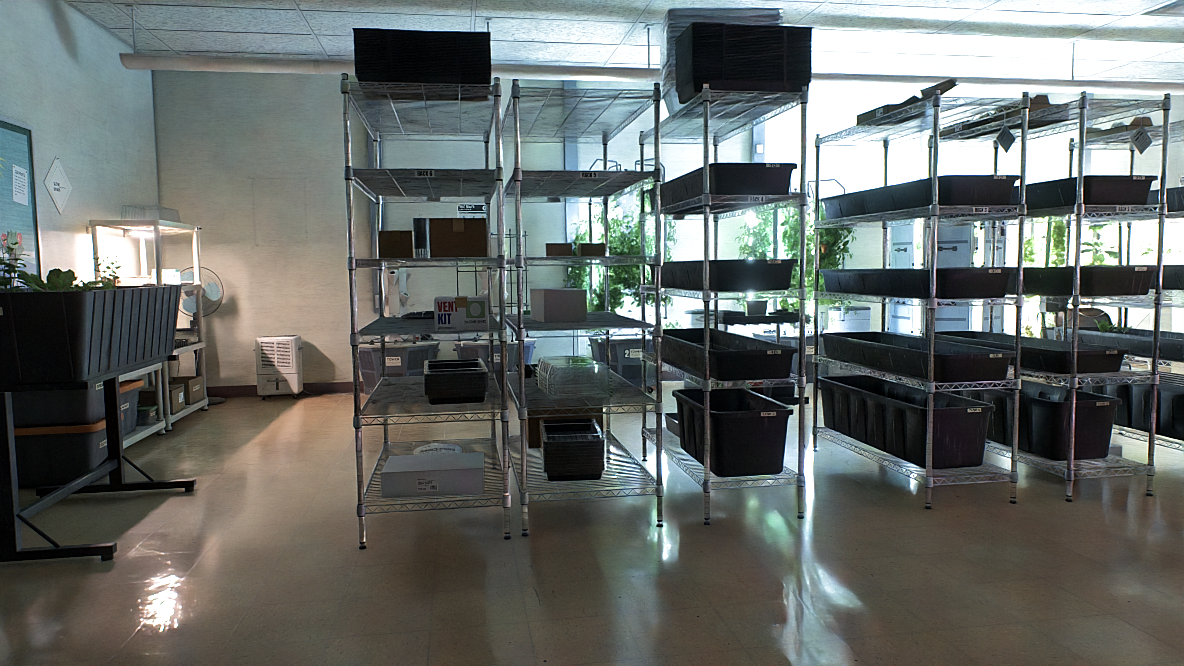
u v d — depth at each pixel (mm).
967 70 7755
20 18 4881
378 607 2706
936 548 3193
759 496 3944
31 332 3040
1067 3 5778
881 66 7553
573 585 2870
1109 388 4836
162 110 7029
